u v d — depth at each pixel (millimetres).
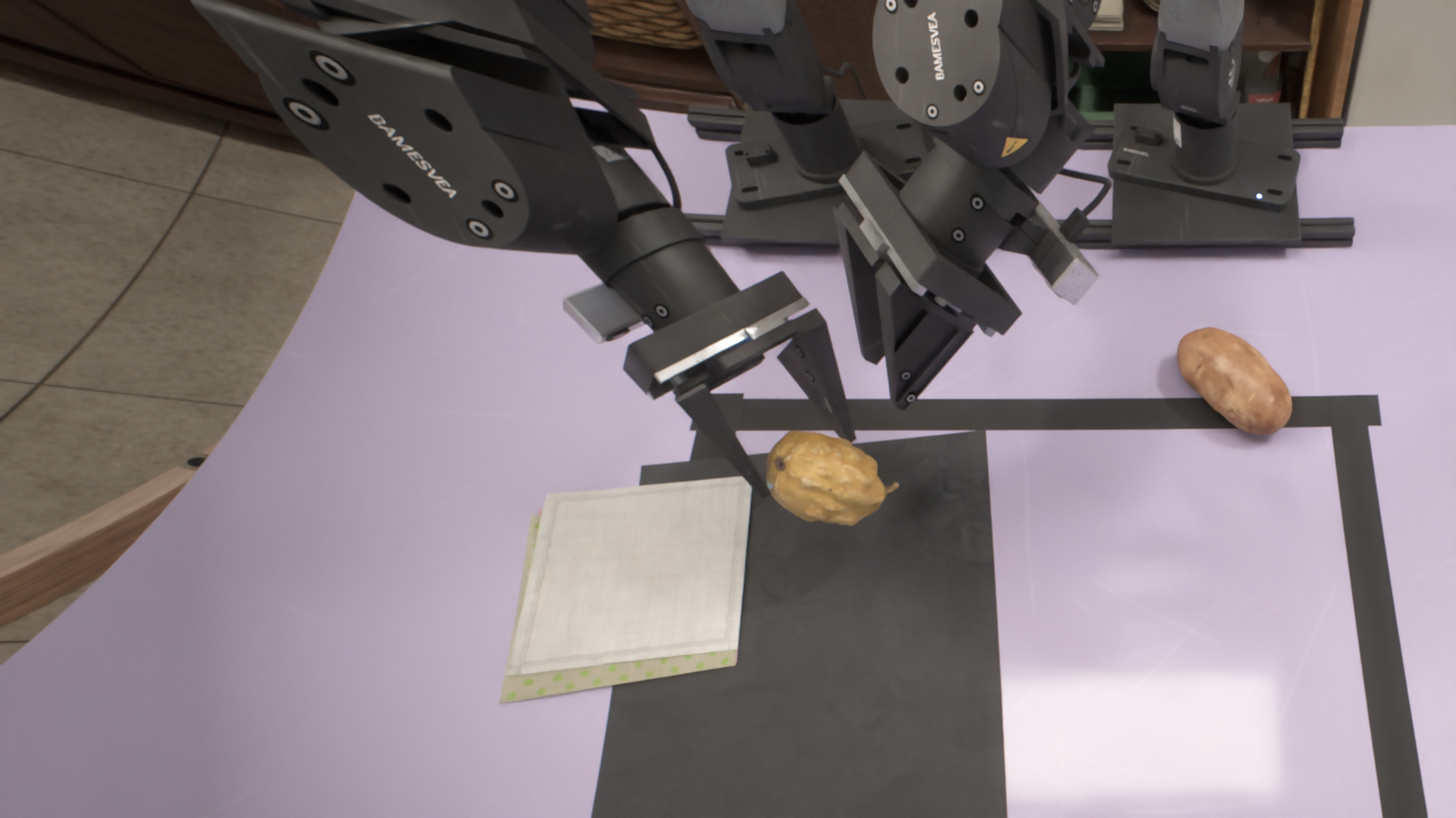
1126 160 829
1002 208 459
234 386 1700
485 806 619
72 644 666
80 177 1840
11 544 1578
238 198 1853
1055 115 439
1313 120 876
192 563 689
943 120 376
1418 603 687
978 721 643
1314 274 823
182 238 1810
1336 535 711
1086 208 511
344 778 629
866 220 459
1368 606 685
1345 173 876
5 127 1864
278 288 1785
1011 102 386
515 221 413
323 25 429
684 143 875
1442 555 704
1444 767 634
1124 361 780
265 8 1663
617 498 714
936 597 684
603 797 620
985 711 647
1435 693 657
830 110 761
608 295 533
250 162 1886
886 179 469
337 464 723
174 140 1888
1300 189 867
